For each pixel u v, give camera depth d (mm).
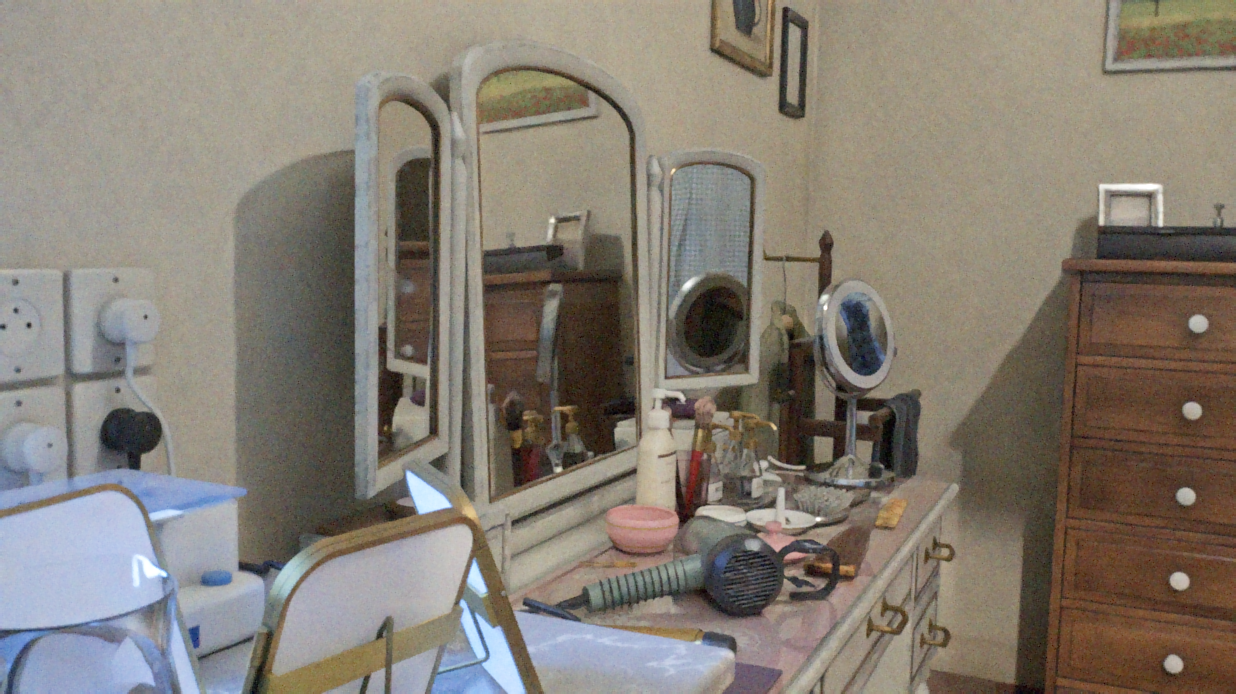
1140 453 2193
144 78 932
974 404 2714
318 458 1164
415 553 506
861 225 2793
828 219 2827
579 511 1532
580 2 1636
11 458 818
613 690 651
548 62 1450
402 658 526
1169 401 2161
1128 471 2201
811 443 2455
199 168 992
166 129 956
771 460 1959
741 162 1878
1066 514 2278
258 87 1052
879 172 2765
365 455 1027
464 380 1295
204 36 988
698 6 2065
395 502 1154
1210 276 2117
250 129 1046
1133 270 2154
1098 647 2249
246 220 1049
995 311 2677
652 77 1892
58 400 865
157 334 961
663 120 1947
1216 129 2456
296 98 1100
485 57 1302
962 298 2706
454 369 1261
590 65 1553
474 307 1288
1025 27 2601
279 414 1106
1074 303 2218
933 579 1826
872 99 2758
